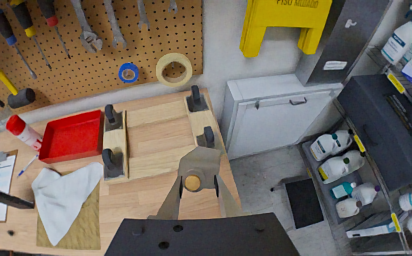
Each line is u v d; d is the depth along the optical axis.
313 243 1.080
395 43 0.514
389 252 0.594
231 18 0.499
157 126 0.619
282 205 1.257
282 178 1.379
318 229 1.136
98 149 0.524
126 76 0.522
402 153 0.530
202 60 0.588
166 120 0.626
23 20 0.260
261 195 1.305
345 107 0.851
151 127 0.616
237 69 0.684
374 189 0.911
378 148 0.662
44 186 0.447
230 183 0.515
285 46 0.628
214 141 0.520
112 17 0.355
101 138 0.563
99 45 0.399
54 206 0.417
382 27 0.586
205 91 0.714
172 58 0.500
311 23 0.451
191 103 0.628
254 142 1.005
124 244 0.078
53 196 0.435
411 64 0.461
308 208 1.030
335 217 0.999
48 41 0.372
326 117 1.262
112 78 0.554
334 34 0.500
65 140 0.570
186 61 0.518
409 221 0.494
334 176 1.049
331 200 1.110
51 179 0.468
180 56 0.507
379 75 0.797
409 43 0.456
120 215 0.449
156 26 0.450
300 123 0.939
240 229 0.092
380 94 0.703
